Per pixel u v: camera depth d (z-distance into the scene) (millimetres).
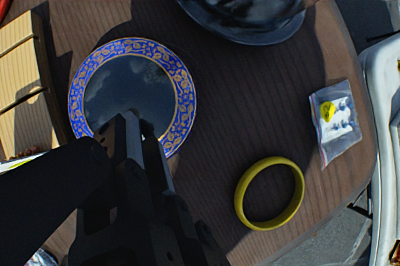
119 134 81
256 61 185
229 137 185
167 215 79
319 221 220
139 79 125
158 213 81
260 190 196
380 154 266
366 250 1373
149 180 92
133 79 124
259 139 191
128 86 123
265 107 190
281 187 201
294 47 192
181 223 73
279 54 189
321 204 217
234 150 187
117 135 79
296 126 199
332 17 201
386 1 1202
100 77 122
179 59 139
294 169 189
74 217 162
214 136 182
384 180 268
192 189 182
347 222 1226
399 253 279
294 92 195
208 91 178
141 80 125
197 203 184
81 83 123
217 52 177
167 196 89
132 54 127
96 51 126
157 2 162
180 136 142
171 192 89
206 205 186
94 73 123
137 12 160
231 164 188
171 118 136
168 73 134
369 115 225
